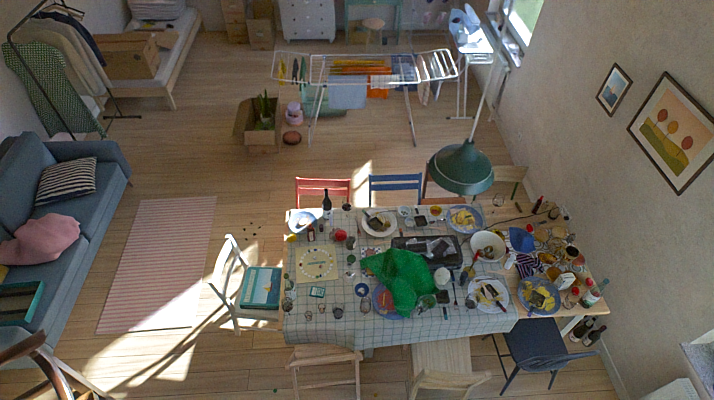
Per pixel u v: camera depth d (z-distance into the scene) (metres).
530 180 4.151
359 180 4.264
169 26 5.496
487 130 4.870
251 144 4.202
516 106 4.420
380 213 3.009
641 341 2.688
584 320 3.287
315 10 5.714
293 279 2.639
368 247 2.820
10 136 3.457
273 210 3.965
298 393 2.868
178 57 5.188
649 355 2.622
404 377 2.959
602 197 3.039
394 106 5.140
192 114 4.926
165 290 3.364
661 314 2.515
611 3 2.882
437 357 2.622
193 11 5.883
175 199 4.019
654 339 2.577
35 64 3.447
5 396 2.806
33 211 3.374
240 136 4.680
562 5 3.490
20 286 2.862
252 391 2.869
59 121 3.905
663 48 2.442
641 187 2.649
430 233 2.914
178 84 5.336
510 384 2.946
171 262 3.542
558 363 2.545
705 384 2.184
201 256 3.591
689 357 2.279
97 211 3.399
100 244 3.652
